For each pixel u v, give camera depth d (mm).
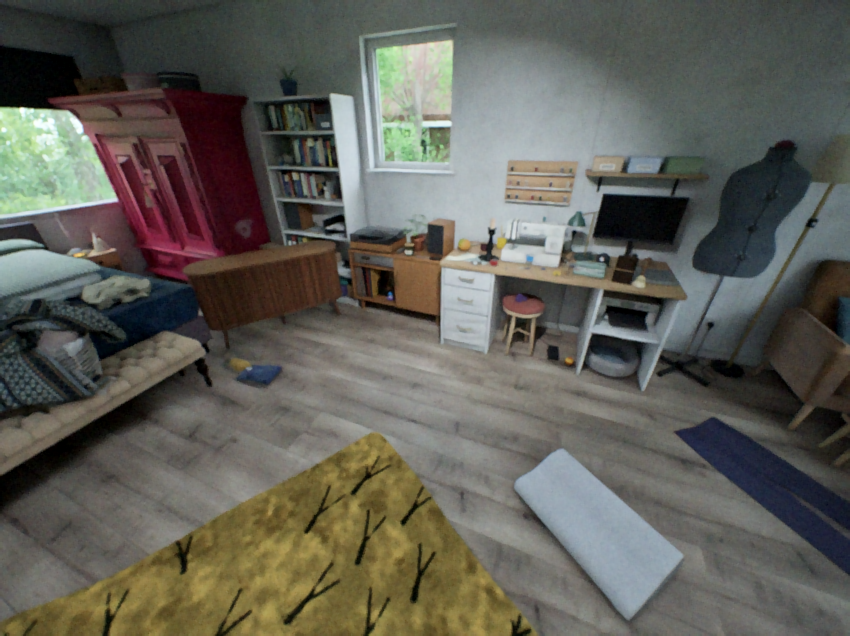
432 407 2133
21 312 1517
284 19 2657
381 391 2270
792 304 2201
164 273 3957
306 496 1603
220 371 2482
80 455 1839
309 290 2931
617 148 2187
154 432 1977
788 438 1889
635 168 2051
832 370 1711
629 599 1186
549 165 2379
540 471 1638
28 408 1636
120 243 3826
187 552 1396
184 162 3000
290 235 3344
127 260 3890
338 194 3048
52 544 1438
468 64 2301
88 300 2081
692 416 2042
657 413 2067
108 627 1185
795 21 1662
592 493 1496
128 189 3437
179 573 1326
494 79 2281
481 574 1312
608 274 2152
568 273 2174
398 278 2881
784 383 2298
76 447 1887
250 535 1451
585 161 2291
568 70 2102
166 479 1705
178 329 2403
